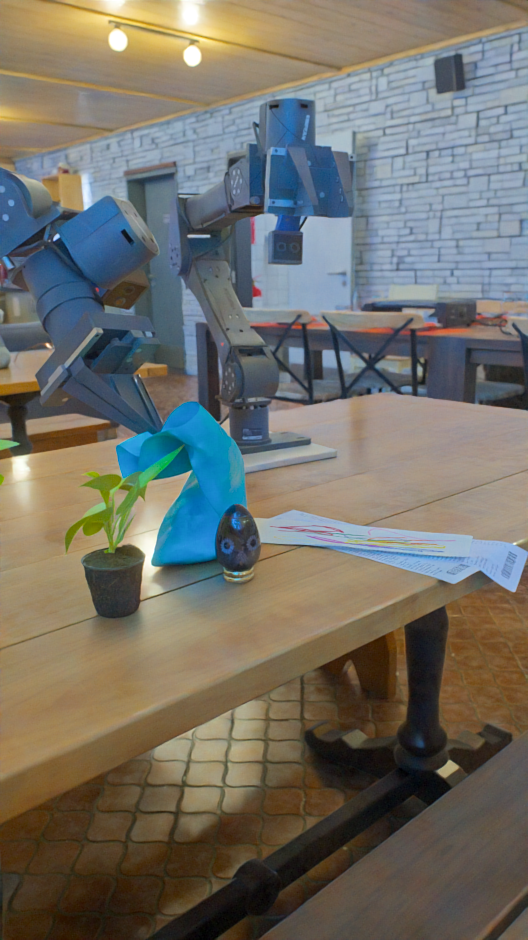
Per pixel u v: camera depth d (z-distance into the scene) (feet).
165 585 2.295
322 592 2.224
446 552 2.502
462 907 2.314
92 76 19.296
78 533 2.773
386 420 4.760
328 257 19.868
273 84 20.450
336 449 4.008
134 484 2.255
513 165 16.303
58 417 10.470
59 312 2.296
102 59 17.799
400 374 13.884
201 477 2.215
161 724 1.670
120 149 26.579
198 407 2.151
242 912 3.835
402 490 3.240
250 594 2.220
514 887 2.386
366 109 18.809
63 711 1.641
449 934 2.222
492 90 16.384
